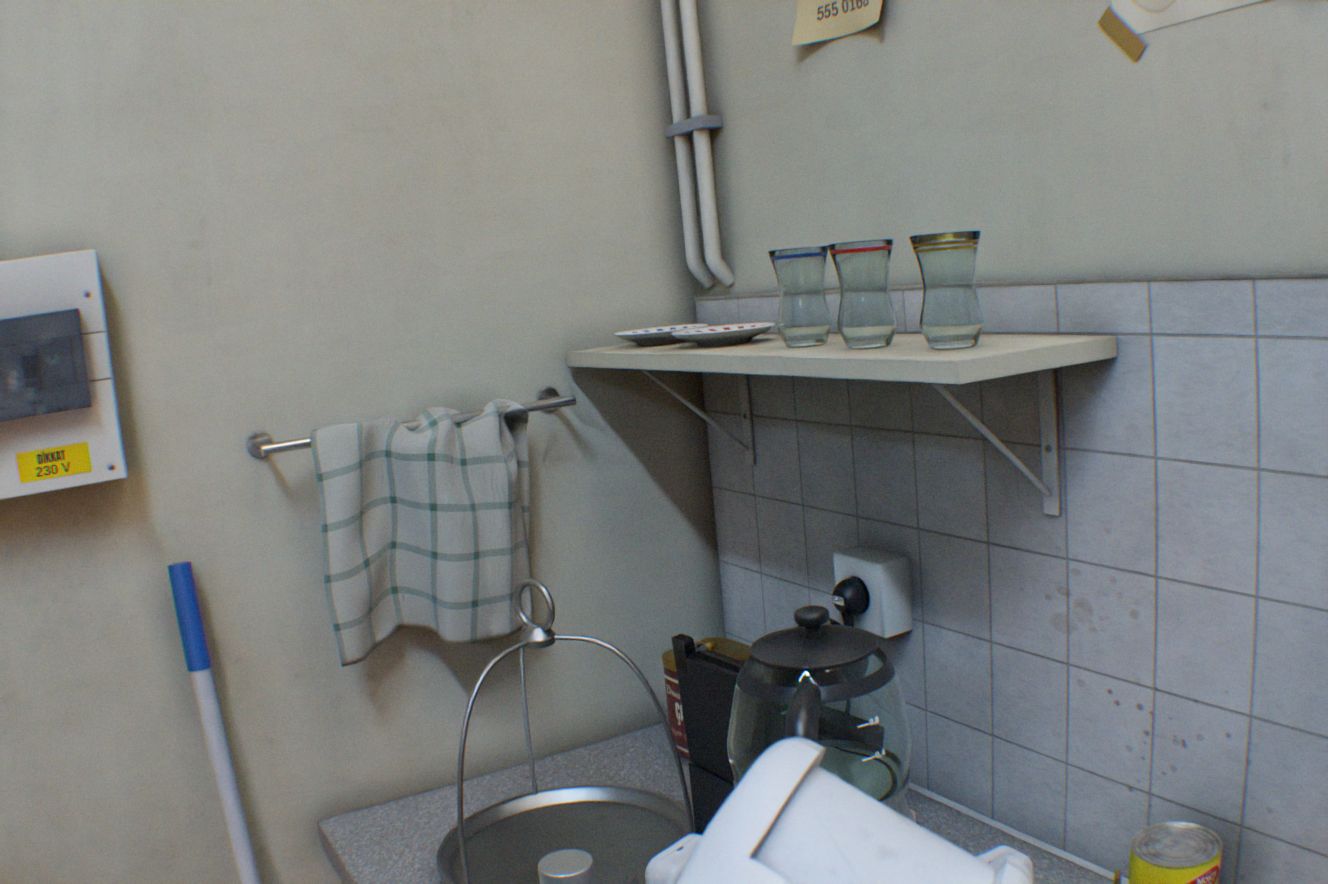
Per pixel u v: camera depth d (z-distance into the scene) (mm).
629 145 1410
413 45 1261
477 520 1257
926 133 1057
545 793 1275
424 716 1346
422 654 1338
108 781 1163
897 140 1094
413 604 1275
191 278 1167
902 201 1105
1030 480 966
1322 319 720
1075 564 970
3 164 1053
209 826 1224
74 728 1141
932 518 1130
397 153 1266
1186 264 828
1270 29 717
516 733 1408
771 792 323
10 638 1100
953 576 1116
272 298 1213
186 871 1213
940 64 1022
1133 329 874
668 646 1507
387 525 1248
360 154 1245
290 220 1214
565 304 1388
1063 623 993
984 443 1049
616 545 1454
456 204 1307
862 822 327
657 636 1497
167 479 1174
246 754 1241
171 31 1125
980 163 1003
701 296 1463
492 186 1327
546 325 1379
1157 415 867
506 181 1335
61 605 1126
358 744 1307
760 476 1394
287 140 1203
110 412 1068
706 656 1062
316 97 1213
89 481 1063
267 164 1195
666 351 1197
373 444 1220
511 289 1352
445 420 1244
